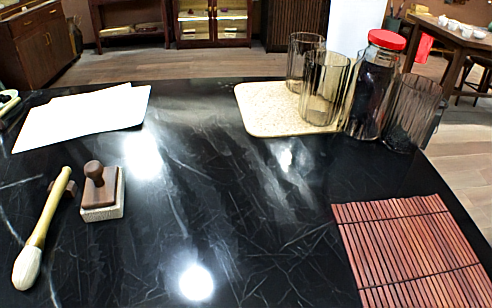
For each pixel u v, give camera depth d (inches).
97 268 8.89
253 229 10.50
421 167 13.16
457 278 8.03
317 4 107.20
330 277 8.76
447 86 67.51
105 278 8.61
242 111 17.20
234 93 19.38
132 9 125.16
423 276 8.29
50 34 93.05
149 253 9.54
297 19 111.23
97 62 117.41
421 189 11.91
